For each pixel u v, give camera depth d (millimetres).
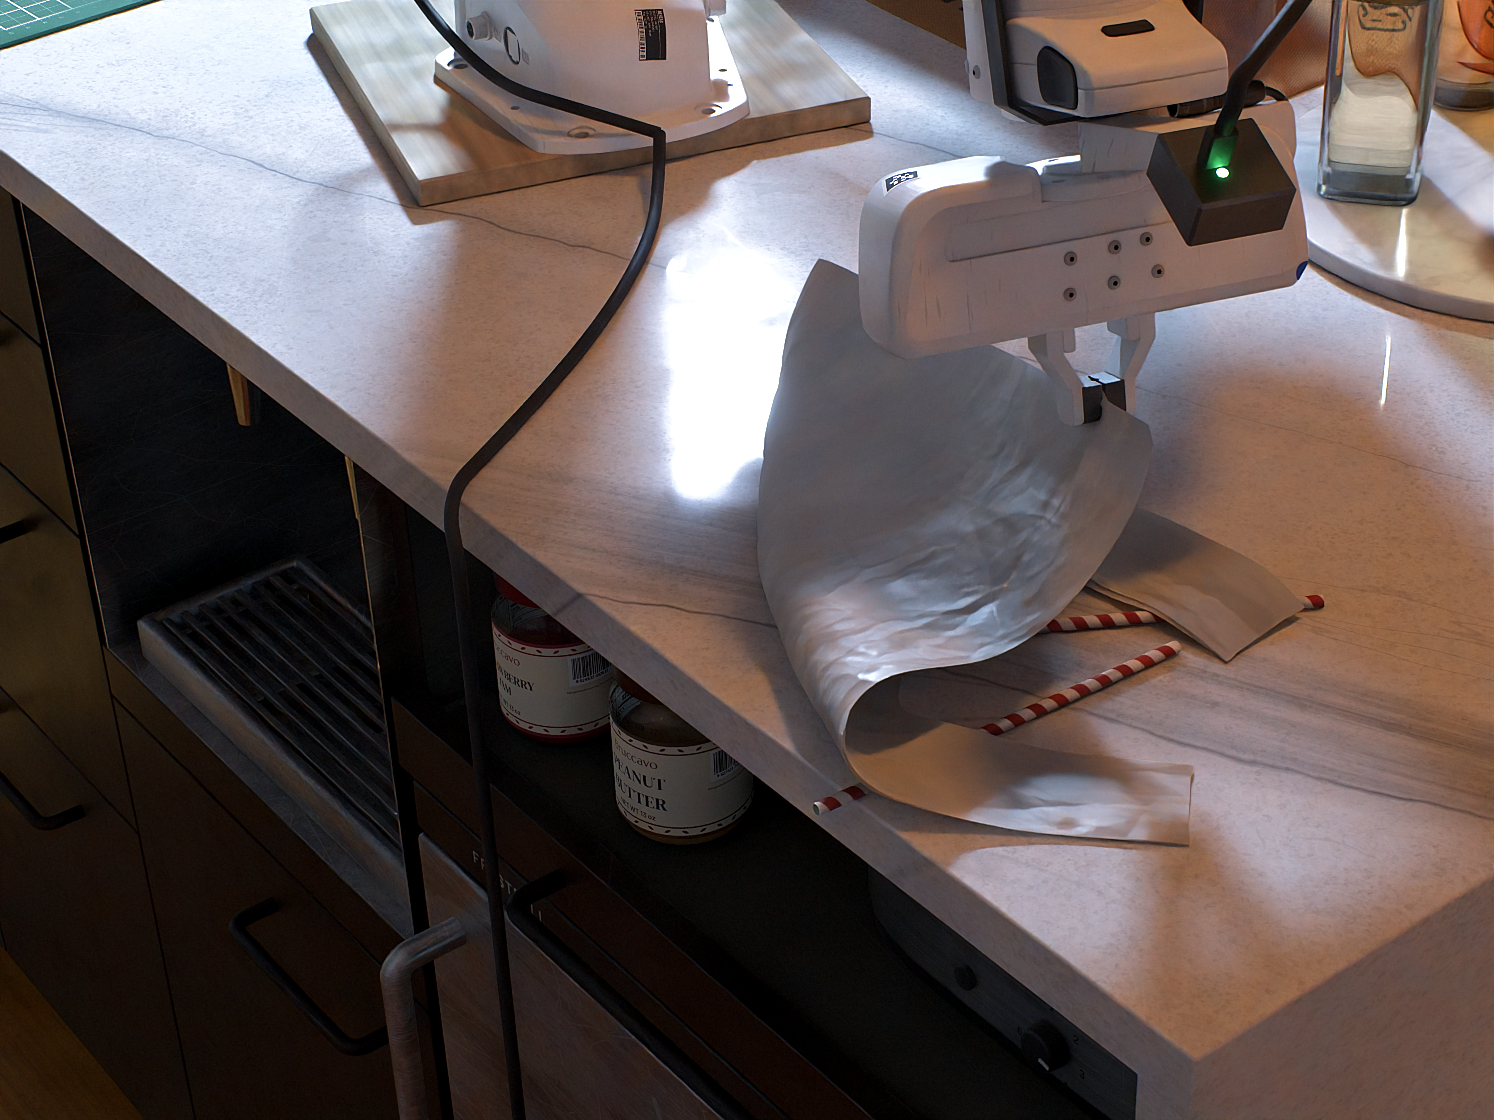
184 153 1733
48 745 2234
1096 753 1203
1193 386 1456
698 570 1330
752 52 1787
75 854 2288
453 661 1624
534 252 1607
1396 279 1517
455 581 1378
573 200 1660
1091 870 1139
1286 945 1098
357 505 1555
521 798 1533
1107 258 1210
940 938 1377
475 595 1613
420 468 1416
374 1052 1867
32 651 2173
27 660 2194
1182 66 1120
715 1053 1444
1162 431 1420
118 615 2009
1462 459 1388
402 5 1871
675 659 1271
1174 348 1490
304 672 1929
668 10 1679
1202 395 1448
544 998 1595
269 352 1520
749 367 1489
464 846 1613
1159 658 1253
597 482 1399
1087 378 1247
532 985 1602
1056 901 1124
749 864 1499
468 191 1663
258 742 1874
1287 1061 1091
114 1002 2359
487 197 1667
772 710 1237
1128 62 1116
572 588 1324
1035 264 1200
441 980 1717
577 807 1544
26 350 1918
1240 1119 1088
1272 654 1258
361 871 1801
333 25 1847
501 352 1511
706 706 1258
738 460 1411
